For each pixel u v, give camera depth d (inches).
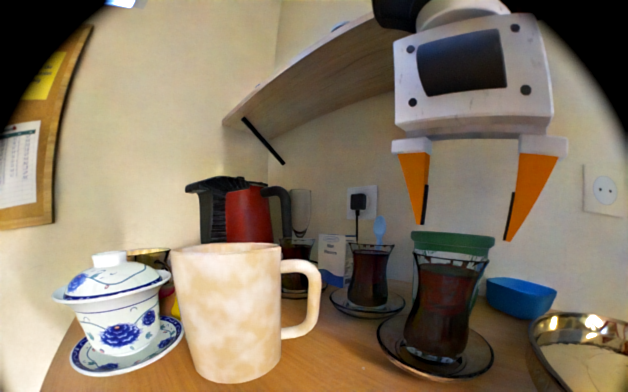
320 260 15.64
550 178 8.07
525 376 4.25
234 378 4.75
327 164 20.45
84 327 3.91
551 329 6.36
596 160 5.37
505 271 11.20
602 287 6.30
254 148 25.22
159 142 16.38
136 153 14.98
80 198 11.95
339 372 5.57
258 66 21.97
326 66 11.61
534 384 3.75
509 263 10.95
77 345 4.37
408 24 3.27
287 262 5.68
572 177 6.96
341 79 13.11
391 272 17.54
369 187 17.30
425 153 4.75
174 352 5.89
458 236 7.53
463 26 2.18
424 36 2.91
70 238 11.85
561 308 8.52
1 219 5.83
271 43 22.04
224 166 22.69
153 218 17.81
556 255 8.60
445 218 13.70
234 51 18.71
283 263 5.66
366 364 5.92
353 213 18.91
